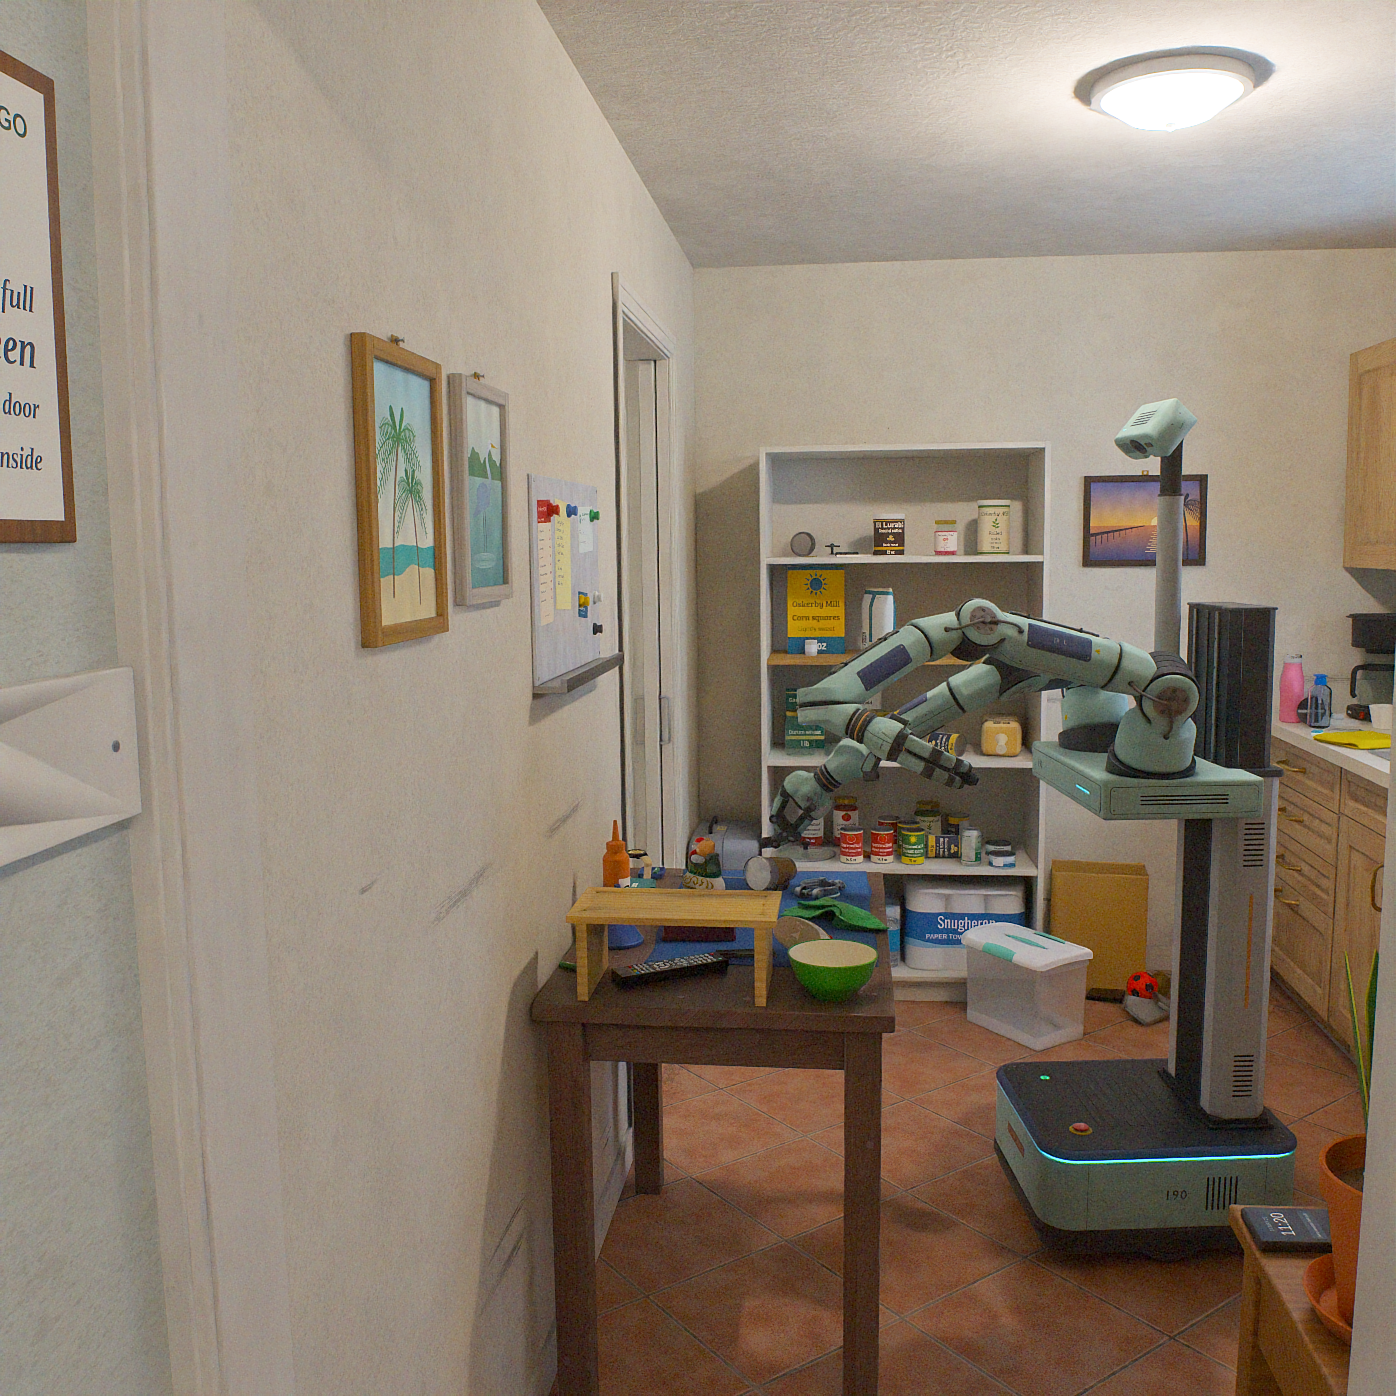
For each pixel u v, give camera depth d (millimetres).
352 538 1404
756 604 4521
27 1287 836
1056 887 4283
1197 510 4290
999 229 3891
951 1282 2598
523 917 2142
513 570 2077
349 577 1396
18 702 806
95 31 899
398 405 1518
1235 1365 2302
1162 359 4258
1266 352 4213
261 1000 1097
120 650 950
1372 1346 984
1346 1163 1205
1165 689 2433
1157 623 2704
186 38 961
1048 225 3842
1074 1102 2833
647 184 3366
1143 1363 2318
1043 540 3998
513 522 2076
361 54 1416
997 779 4466
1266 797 2613
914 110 2799
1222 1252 2681
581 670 2347
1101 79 2584
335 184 1349
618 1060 2126
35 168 825
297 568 1264
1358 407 4106
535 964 2223
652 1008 2067
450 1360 1739
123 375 925
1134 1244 2624
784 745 4481
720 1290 2585
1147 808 2496
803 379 4413
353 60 1393
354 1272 1403
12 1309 820
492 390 1883
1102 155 3134
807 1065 2086
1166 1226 2612
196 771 988
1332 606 4279
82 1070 903
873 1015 2022
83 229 901
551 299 2332
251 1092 1077
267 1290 1102
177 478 958
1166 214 3710
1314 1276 1203
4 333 798
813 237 3979
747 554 4505
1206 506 4276
